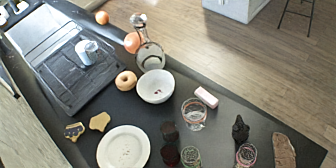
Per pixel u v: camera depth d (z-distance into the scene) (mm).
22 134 602
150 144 837
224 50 2271
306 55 2041
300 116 1711
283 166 682
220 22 2527
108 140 859
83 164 837
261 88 1935
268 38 2256
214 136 807
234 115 839
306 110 1728
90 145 880
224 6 2490
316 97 1773
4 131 483
